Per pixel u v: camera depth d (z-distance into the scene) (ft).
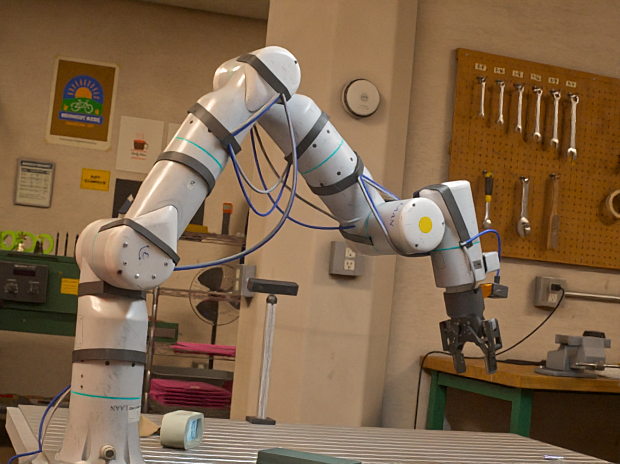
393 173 12.760
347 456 7.773
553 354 11.572
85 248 6.510
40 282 21.396
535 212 13.596
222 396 17.658
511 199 13.489
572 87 13.795
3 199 25.412
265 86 6.570
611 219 13.960
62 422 8.012
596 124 13.904
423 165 13.206
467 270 7.090
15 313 21.519
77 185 25.976
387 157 12.571
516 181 13.514
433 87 13.260
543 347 13.715
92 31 26.113
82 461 6.293
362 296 12.407
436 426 12.910
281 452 6.707
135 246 6.193
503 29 13.581
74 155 25.959
